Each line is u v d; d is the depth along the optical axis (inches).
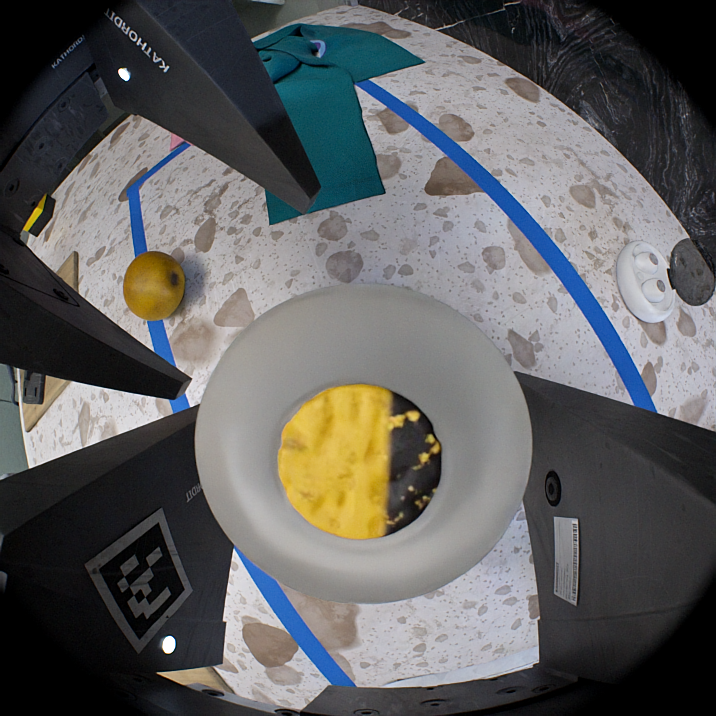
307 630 7.76
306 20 16.28
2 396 21.93
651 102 5.74
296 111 12.43
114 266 12.54
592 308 8.41
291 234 10.78
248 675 7.48
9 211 1.99
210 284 10.97
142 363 2.33
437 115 11.07
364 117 11.66
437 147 10.64
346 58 13.12
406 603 7.57
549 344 8.49
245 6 36.85
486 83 11.24
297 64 13.26
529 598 6.87
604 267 8.57
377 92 12.00
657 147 7.04
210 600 2.28
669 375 7.36
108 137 17.29
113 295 12.09
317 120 11.98
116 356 2.13
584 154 9.57
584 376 8.08
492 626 6.85
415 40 13.05
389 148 10.98
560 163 9.65
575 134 9.85
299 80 12.62
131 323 11.44
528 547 7.33
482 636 6.81
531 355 8.53
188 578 2.09
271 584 8.32
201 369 10.29
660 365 7.51
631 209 8.73
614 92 7.13
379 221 10.28
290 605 8.06
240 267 10.87
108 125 74.21
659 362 7.54
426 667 6.80
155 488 2.02
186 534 2.26
